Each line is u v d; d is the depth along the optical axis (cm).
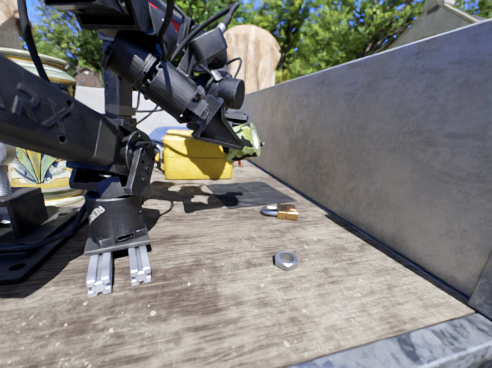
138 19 23.7
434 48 28.6
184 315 21.2
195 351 18.0
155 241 33.2
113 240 26.8
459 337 20.9
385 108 35.6
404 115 32.6
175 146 62.0
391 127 34.6
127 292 23.5
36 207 31.6
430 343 20.1
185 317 21.0
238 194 55.9
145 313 21.1
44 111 16.3
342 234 39.3
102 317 20.4
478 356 20.4
